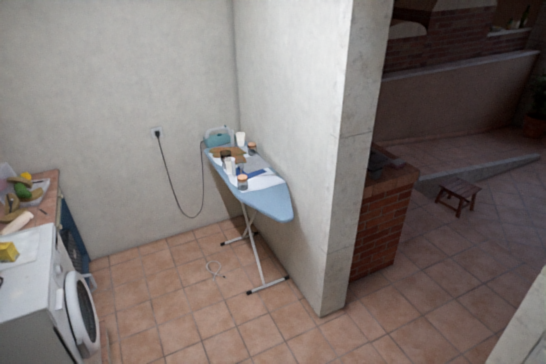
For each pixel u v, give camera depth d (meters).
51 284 1.493
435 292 2.583
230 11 2.415
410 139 4.875
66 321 1.569
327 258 2.091
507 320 2.376
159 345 2.263
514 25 5.012
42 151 2.335
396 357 2.168
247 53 2.369
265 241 3.087
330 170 1.780
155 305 2.528
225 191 3.185
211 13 2.367
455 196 3.696
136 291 2.639
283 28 1.842
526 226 3.630
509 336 1.073
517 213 3.815
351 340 2.271
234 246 3.040
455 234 3.119
